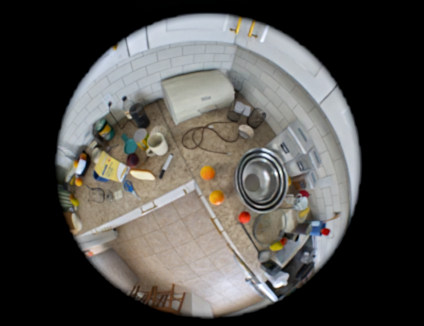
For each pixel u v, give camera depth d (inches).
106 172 12.43
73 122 8.28
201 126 23.38
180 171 20.07
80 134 12.90
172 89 17.71
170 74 19.20
